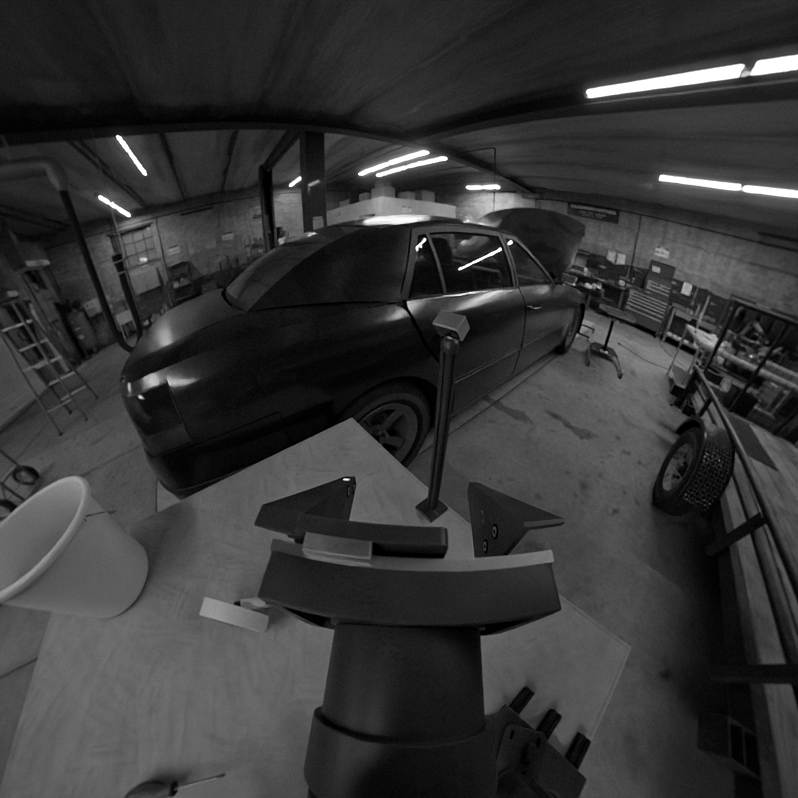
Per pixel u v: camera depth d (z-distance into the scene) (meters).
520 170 3.965
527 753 0.155
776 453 0.813
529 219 2.641
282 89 1.322
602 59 0.738
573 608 0.373
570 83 1.087
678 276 3.527
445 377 0.395
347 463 0.760
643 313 4.352
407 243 1.065
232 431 0.746
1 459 1.107
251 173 4.594
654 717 0.342
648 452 1.586
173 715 0.169
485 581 0.067
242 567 0.461
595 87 0.962
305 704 0.242
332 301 0.923
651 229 3.560
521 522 0.086
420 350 1.136
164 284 5.565
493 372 1.691
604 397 2.264
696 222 2.687
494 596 0.062
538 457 1.672
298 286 0.879
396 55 1.052
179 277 5.886
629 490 1.329
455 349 0.365
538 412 2.084
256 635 0.337
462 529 0.581
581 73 0.933
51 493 0.256
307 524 0.078
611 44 0.605
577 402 2.196
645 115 1.095
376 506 0.641
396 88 1.562
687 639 0.512
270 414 0.812
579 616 0.355
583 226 2.263
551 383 2.472
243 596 0.403
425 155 5.131
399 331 1.039
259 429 0.807
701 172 1.463
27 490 0.940
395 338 1.034
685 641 0.509
